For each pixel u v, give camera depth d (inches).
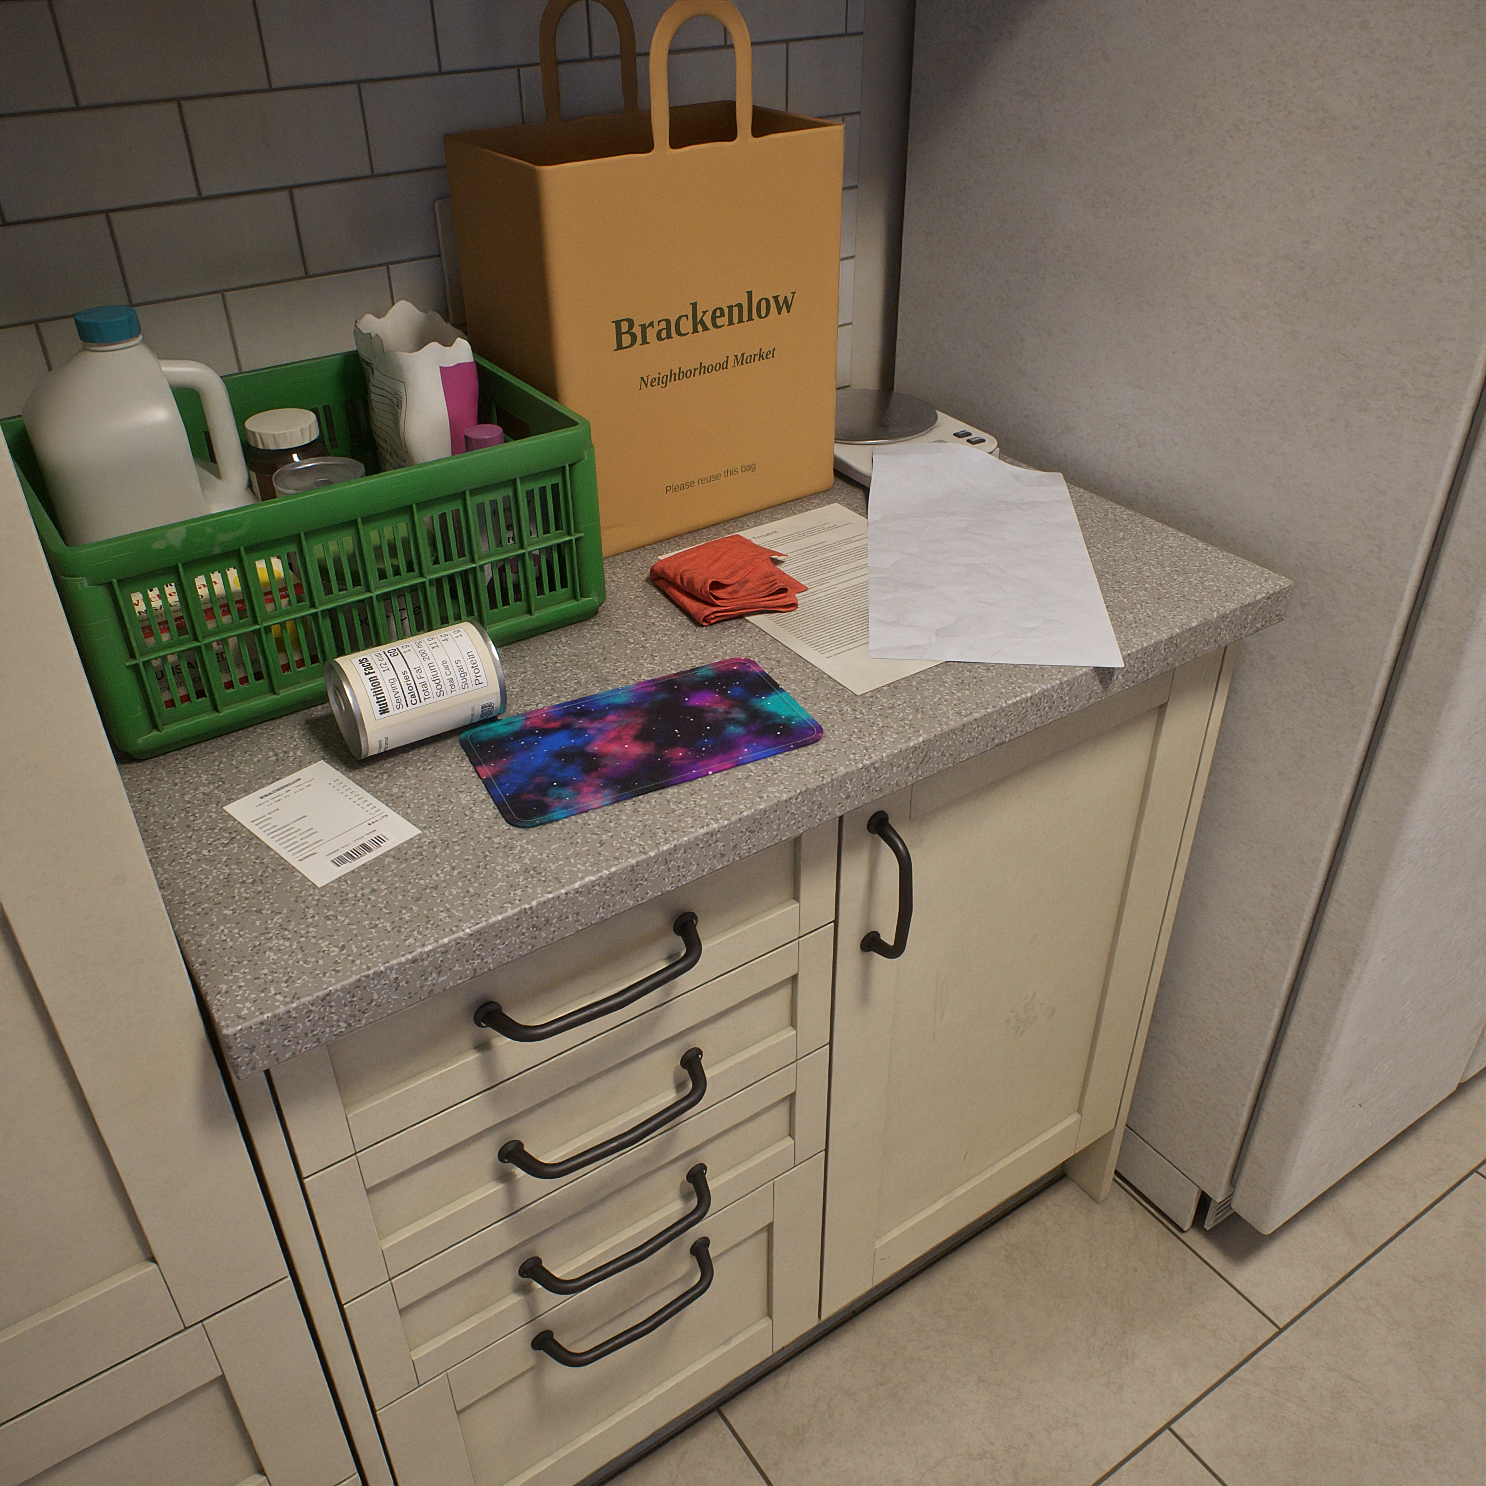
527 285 42.90
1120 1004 57.05
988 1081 54.08
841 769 36.50
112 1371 33.07
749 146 43.33
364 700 35.48
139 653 35.72
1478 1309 61.50
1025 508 50.74
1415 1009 56.57
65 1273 31.15
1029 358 54.19
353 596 38.42
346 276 47.05
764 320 46.92
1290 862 51.46
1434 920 52.51
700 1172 44.11
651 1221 44.37
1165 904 55.23
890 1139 51.66
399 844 33.99
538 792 35.64
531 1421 46.41
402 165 46.37
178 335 44.81
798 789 35.77
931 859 44.18
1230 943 55.60
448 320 49.96
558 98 46.17
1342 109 40.12
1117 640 42.26
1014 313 54.07
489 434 41.10
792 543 48.47
